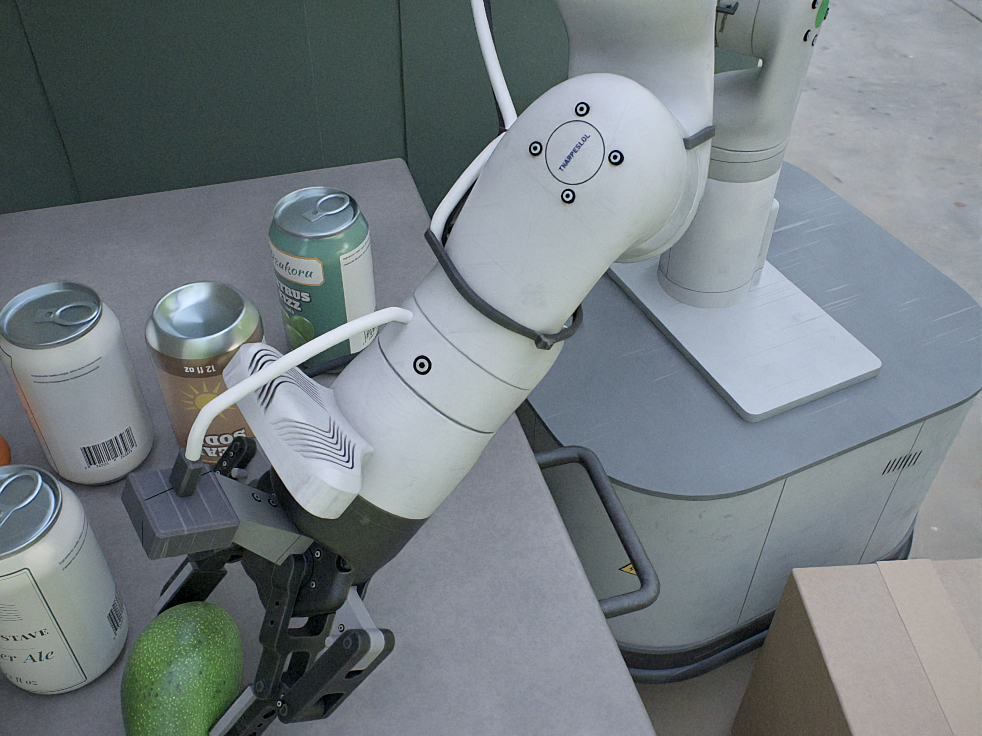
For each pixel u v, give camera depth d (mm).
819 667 813
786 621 883
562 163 371
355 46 1097
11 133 1122
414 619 557
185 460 397
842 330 927
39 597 459
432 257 799
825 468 844
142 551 588
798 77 796
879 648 809
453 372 411
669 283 954
